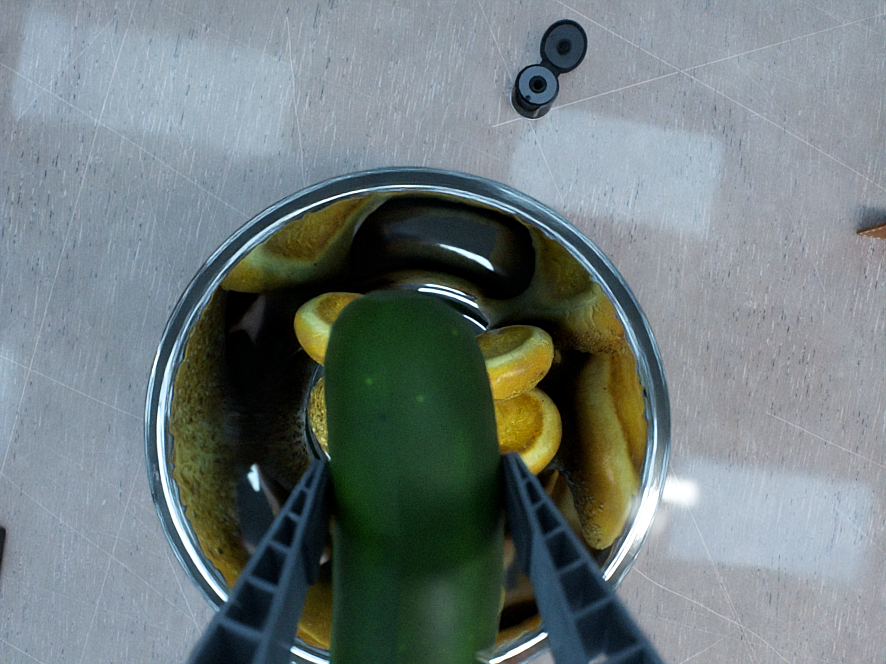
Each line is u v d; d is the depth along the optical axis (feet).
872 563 1.269
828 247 1.267
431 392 0.381
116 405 1.193
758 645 1.256
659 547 1.246
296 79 1.213
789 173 1.263
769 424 1.258
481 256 1.077
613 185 1.244
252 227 0.830
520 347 1.023
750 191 1.258
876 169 1.273
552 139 1.238
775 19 1.263
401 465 0.367
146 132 1.198
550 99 1.169
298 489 0.397
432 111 1.226
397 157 1.222
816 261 1.265
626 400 0.928
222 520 0.917
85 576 1.188
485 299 1.199
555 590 0.297
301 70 1.213
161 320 1.198
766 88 1.261
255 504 1.027
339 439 0.398
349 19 1.218
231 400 1.020
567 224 0.852
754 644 1.255
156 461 0.823
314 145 1.214
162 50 1.200
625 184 1.245
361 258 1.098
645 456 0.868
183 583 1.198
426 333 0.398
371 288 1.192
